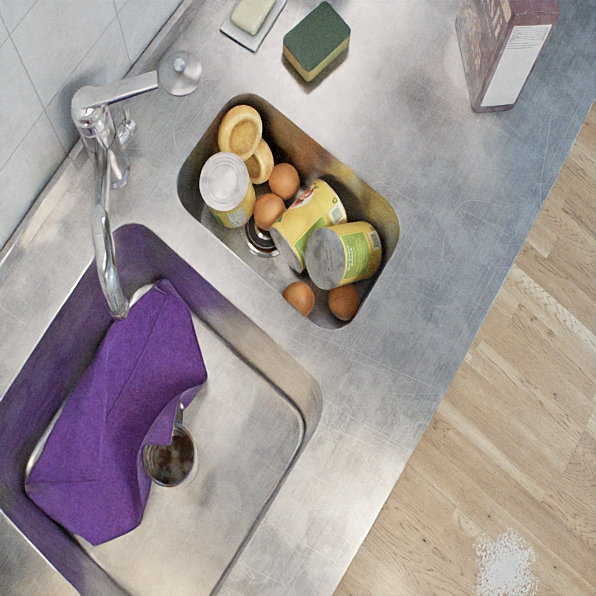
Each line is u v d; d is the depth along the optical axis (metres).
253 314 1.028
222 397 1.190
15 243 1.004
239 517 1.144
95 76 1.001
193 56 1.117
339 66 1.129
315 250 1.098
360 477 0.980
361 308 1.037
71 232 1.047
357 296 1.135
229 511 1.146
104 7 0.930
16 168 0.937
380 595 1.797
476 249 1.064
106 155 0.962
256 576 0.943
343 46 1.123
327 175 1.143
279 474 1.163
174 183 1.071
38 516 1.072
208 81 1.114
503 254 1.064
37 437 1.147
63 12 0.855
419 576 1.811
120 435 1.164
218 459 1.165
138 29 1.038
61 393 1.153
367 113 1.111
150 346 1.203
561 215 2.066
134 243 1.106
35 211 1.016
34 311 1.016
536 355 1.962
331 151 1.093
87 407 1.159
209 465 1.162
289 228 1.119
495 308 1.990
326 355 1.018
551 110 1.127
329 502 0.970
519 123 1.118
